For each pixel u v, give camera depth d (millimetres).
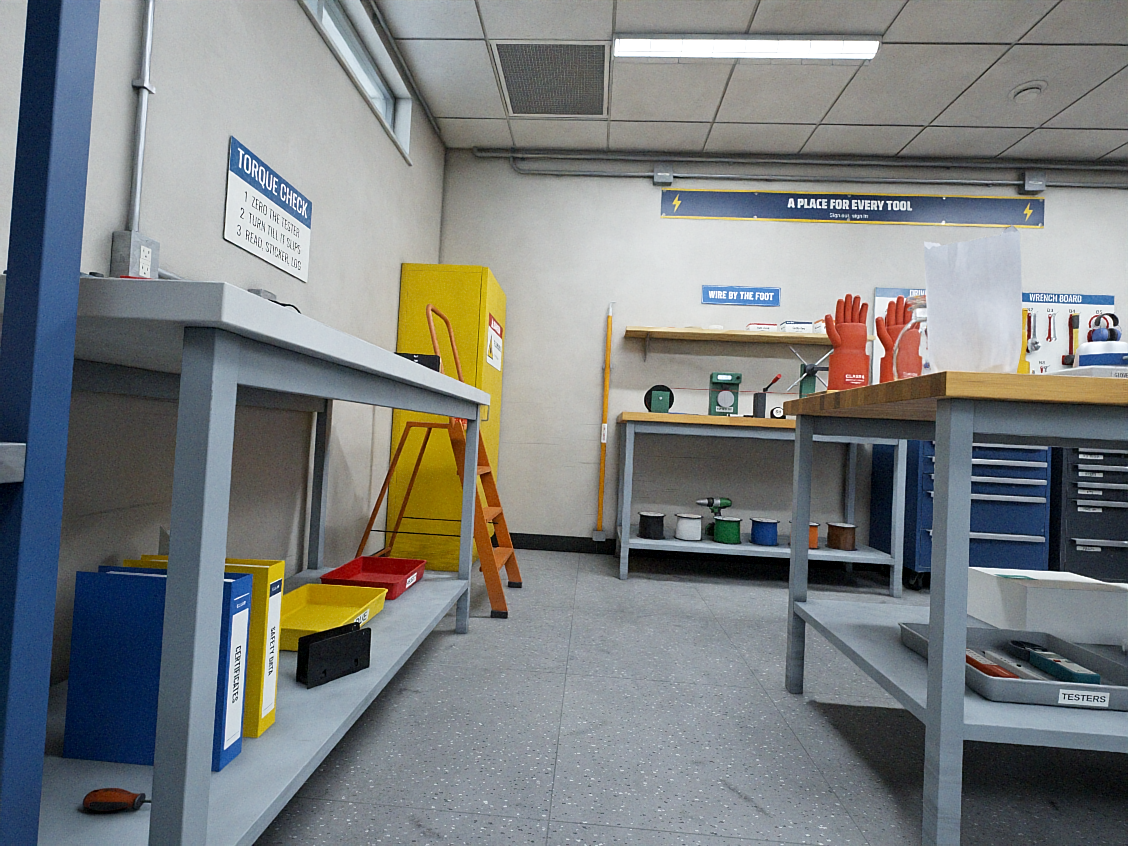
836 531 2831
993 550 2696
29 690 465
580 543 3290
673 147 3259
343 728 943
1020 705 970
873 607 1534
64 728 878
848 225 3257
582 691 1495
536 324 3347
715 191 3301
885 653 1187
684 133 3105
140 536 1235
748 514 3242
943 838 890
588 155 3318
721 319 3284
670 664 1707
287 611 1441
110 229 1122
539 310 3349
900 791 1125
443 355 2728
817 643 1957
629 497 2715
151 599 802
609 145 3273
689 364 3287
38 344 459
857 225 3254
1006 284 940
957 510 904
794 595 1555
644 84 2695
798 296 3262
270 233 1651
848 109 2810
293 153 1762
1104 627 1319
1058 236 3186
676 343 3295
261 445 1669
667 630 2013
